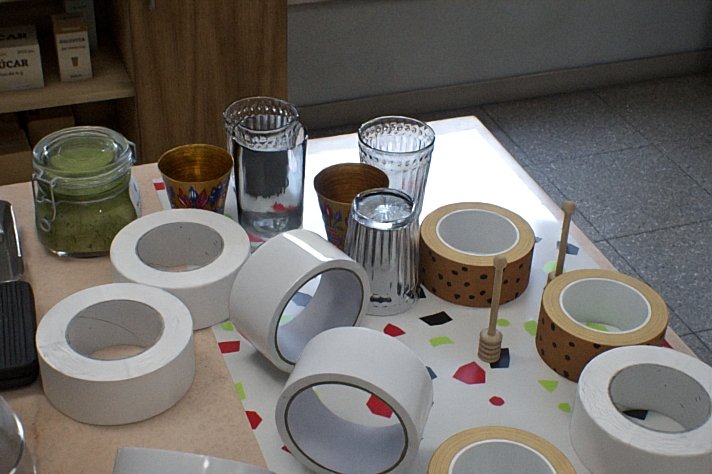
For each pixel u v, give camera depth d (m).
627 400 0.954
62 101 2.629
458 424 0.941
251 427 0.930
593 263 1.140
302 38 3.194
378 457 0.884
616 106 3.554
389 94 3.394
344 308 1.008
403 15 3.268
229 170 1.140
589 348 0.963
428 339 1.031
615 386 0.931
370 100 3.373
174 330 0.952
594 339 0.961
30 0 2.850
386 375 0.829
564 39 3.518
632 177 3.197
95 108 3.076
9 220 1.138
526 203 1.229
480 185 1.257
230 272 1.022
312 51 3.228
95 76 2.724
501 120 3.450
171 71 2.661
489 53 3.448
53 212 1.075
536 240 1.171
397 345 0.857
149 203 1.204
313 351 0.858
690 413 0.934
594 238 2.935
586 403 0.894
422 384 0.856
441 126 1.368
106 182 1.079
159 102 2.694
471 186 1.254
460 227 1.131
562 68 3.578
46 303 1.056
